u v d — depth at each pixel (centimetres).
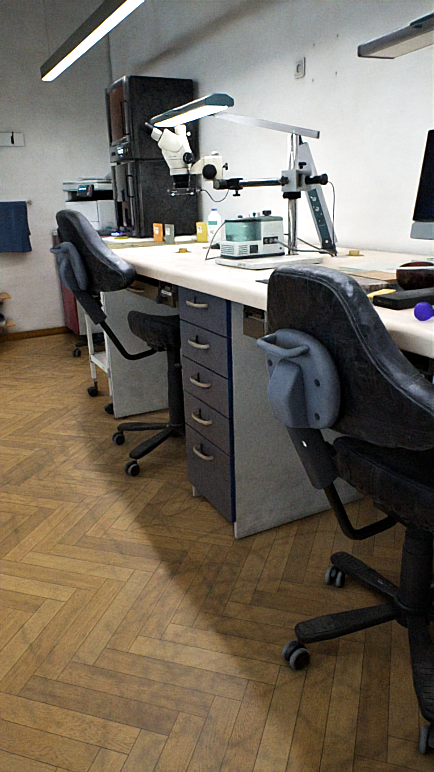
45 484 255.7
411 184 230.3
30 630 168.7
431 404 98.5
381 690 144.7
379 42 151.2
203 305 192.2
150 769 126.5
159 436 272.6
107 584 187.9
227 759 128.2
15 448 294.2
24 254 512.4
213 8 339.1
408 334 110.9
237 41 322.7
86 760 129.0
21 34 466.7
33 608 177.8
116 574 192.7
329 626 150.9
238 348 188.0
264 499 210.6
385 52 155.8
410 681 147.1
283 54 288.3
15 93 475.8
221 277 185.4
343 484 227.9
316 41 265.2
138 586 186.4
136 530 218.0
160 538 212.4
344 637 162.3
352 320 100.7
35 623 171.5
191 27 366.2
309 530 214.4
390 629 164.7
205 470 219.7
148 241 357.0
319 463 122.4
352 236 266.2
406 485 125.9
